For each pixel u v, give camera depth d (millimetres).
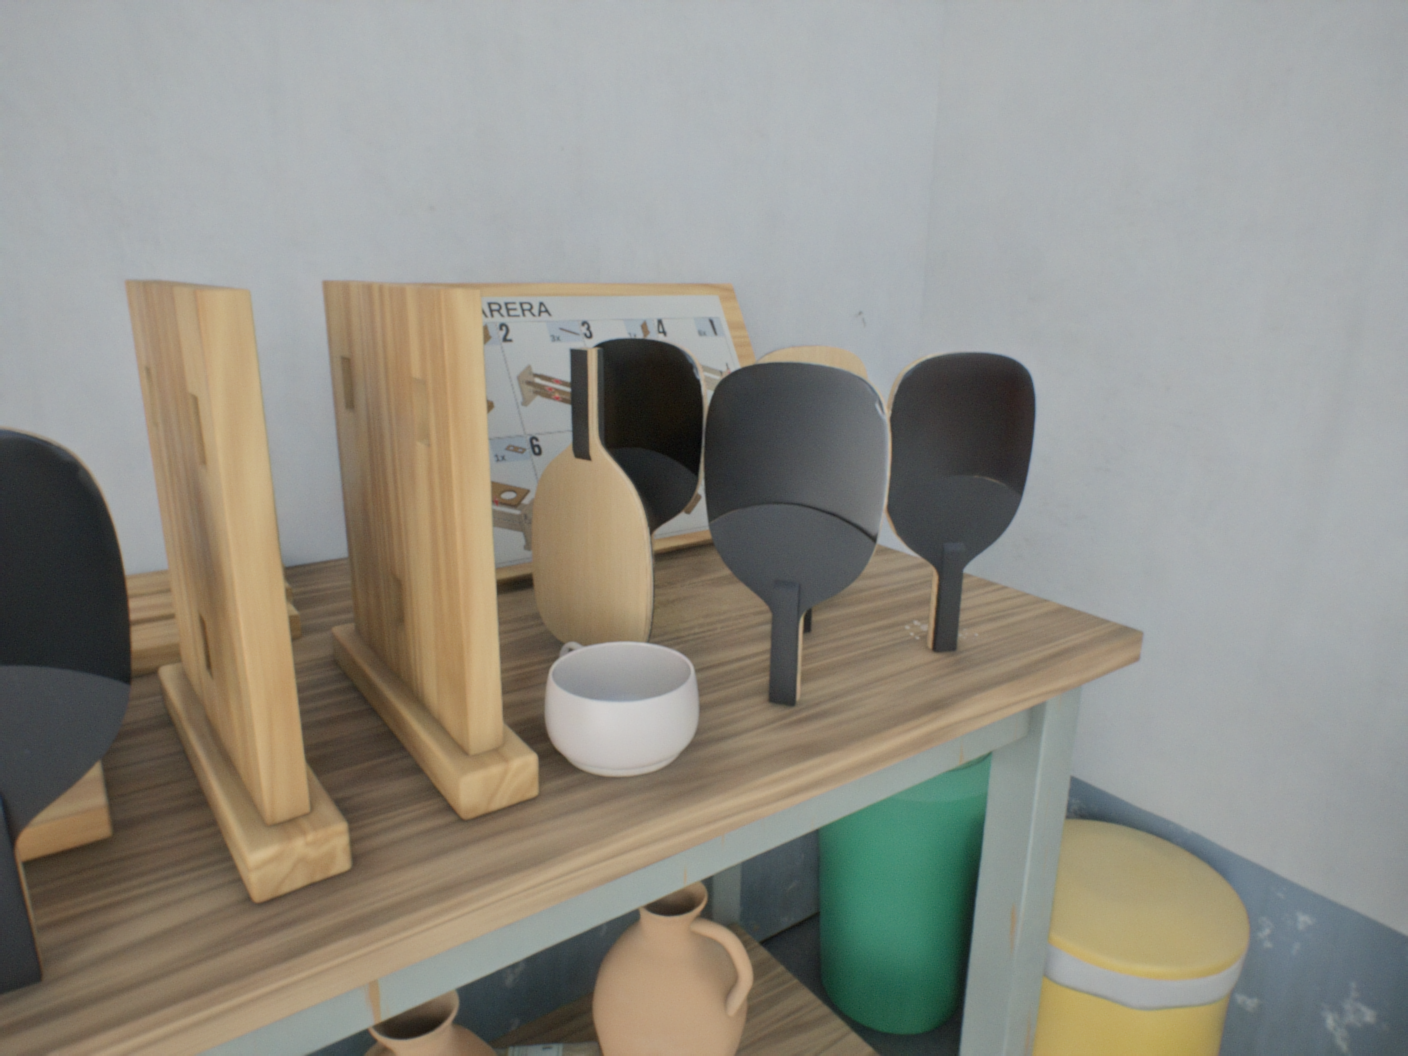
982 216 1378
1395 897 1062
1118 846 1192
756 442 663
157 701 695
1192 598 1203
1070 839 1209
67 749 411
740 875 1422
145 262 873
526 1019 1357
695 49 1153
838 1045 1207
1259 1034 1216
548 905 522
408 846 527
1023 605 921
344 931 459
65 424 865
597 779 598
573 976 1390
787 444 655
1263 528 1120
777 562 680
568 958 1376
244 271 922
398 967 474
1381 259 982
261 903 478
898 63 1348
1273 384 1087
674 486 856
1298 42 1015
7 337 826
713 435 674
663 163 1164
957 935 1392
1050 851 918
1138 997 1029
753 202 1258
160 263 880
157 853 517
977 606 916
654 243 1183
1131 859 1164
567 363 1059
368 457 647
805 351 770
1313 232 1030
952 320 1450
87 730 413
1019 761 888
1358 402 1019
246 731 495
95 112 825
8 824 405
